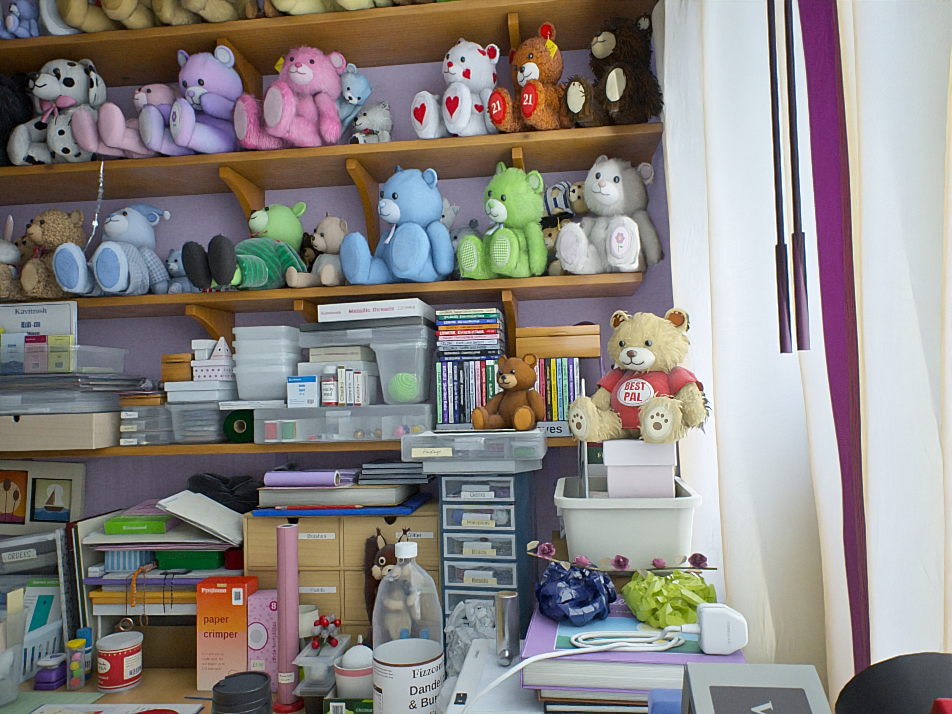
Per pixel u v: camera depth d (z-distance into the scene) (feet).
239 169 5.129
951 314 1.161
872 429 1.523
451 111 4.620
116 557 4.899
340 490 4.612
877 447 1.513
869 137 1.517
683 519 3.244
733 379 2.837
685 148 3.889
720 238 2.893
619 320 3.567
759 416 2.762
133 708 4.203
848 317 2.012
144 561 4.939
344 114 5.348
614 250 4.307
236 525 4.846
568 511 3.323
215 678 4.475
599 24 5.058
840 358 2.092
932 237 1.442
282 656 4.167
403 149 4.814
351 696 3.807
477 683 2.873
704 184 3.764
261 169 5.141
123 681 4.531
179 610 4.771
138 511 5.134
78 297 5.285
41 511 5.729
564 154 4.999
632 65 4.688
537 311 5.380
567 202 5.123
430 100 4.729
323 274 4.718
